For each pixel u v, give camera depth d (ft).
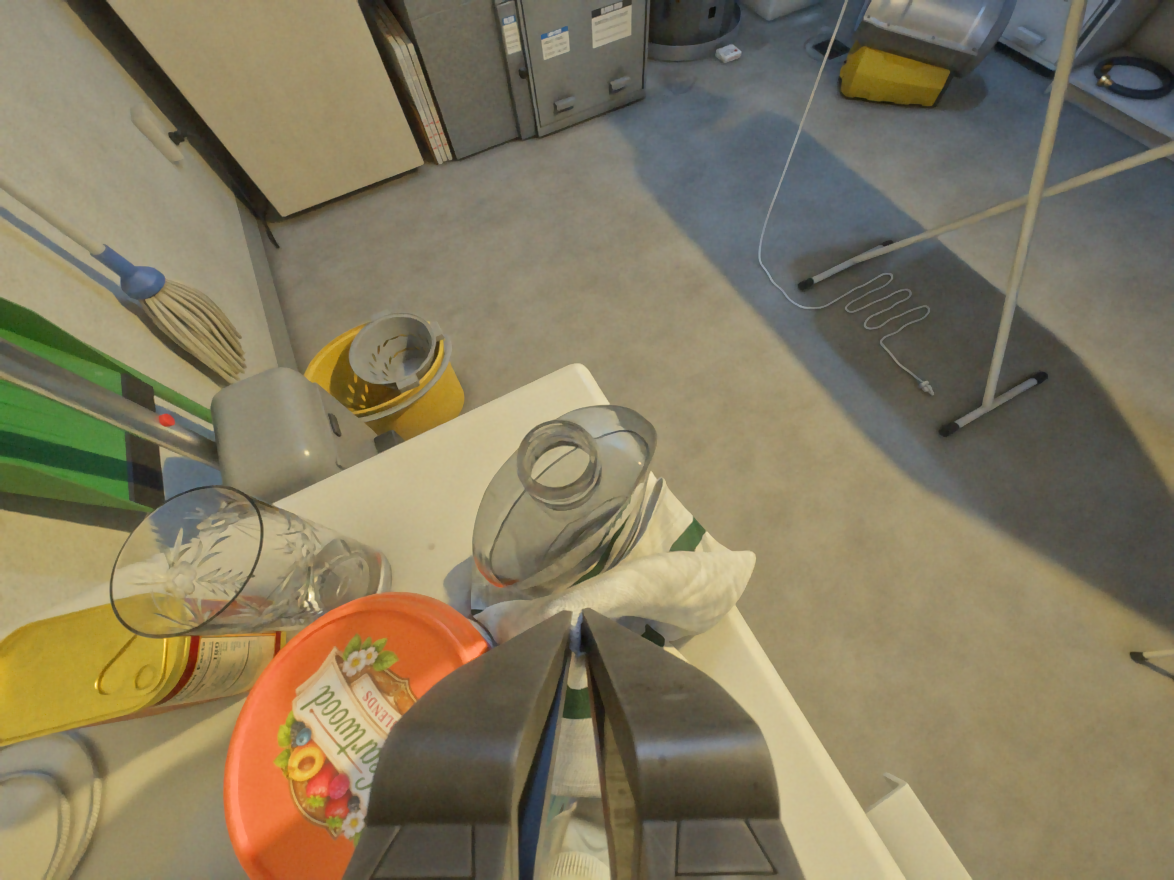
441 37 4.836
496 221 5.483
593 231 5.317
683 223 5.287
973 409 4.098
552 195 5.619
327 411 2.219
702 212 5.344
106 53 4.031
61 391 1.412
